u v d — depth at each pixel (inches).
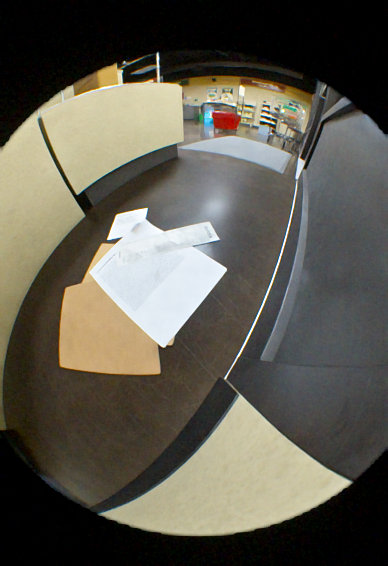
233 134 47.43
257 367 5.88
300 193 14.62
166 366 9.64
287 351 5.51
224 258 13.10
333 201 5.69
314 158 12.72
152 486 2.82
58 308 10.97
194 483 2.09
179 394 8.86
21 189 4.54
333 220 5.47
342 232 4.37
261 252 13.49
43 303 11.09
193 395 8.85
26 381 6.94
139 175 20.77
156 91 6.51
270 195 18.10
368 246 2.49
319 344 3.70
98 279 11.88
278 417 2.54
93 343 9.77
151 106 9.39
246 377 6.27
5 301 7.62
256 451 2.06
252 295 11.76
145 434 7.31
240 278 12.34
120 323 10.42
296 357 4.61
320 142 9.41
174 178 19.42
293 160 32.52
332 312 3.76
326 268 5.22
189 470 3.12
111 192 18.71
